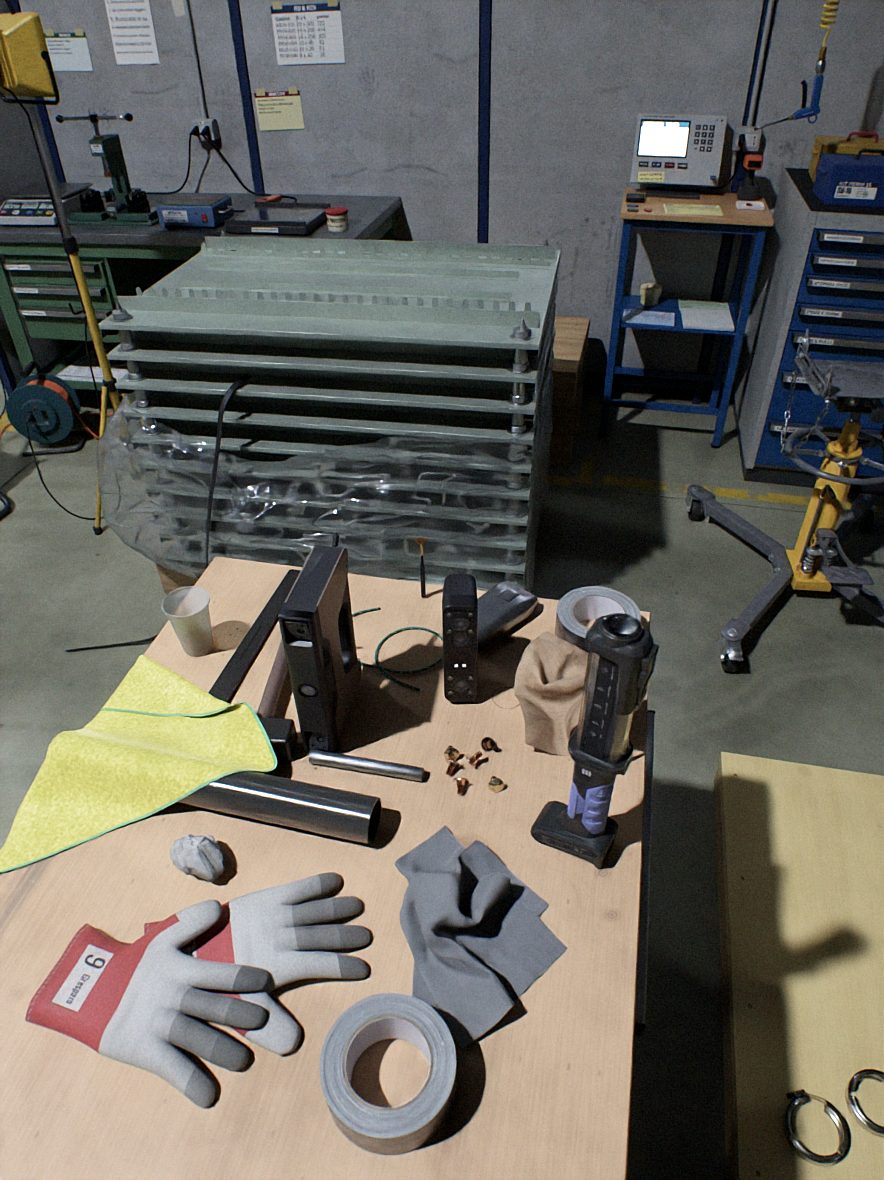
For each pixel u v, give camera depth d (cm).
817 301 265.4
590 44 290.5
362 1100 66.6
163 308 208.1
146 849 92.3
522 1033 75.5
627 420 359.6
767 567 272.9
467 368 195.0
